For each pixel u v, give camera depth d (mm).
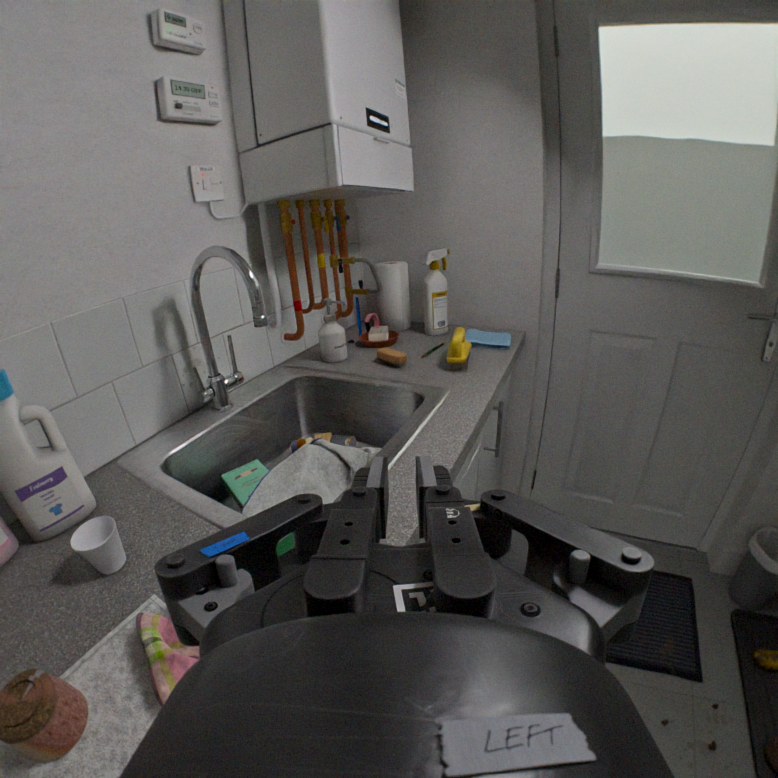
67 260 525
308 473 717
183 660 273
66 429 566
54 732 196
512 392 1312
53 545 443
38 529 437
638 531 1370
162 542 459
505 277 1150
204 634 64
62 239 508
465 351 936
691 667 845
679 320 1002
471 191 1077
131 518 503
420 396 822
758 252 795
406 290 1218
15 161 403
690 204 851
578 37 777
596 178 951
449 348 965
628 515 1367
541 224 1022
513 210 1043
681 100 733
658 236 942
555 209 1060
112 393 642
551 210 1067
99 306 591
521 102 881
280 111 694
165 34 512
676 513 1255
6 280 441
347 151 716
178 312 750
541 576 96
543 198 1003
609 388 1218
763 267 798
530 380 1258
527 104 876
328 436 916
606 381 1214
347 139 707
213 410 810
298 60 620
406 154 944
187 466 703
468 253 1175
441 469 158
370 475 145
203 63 639
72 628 324
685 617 1004
